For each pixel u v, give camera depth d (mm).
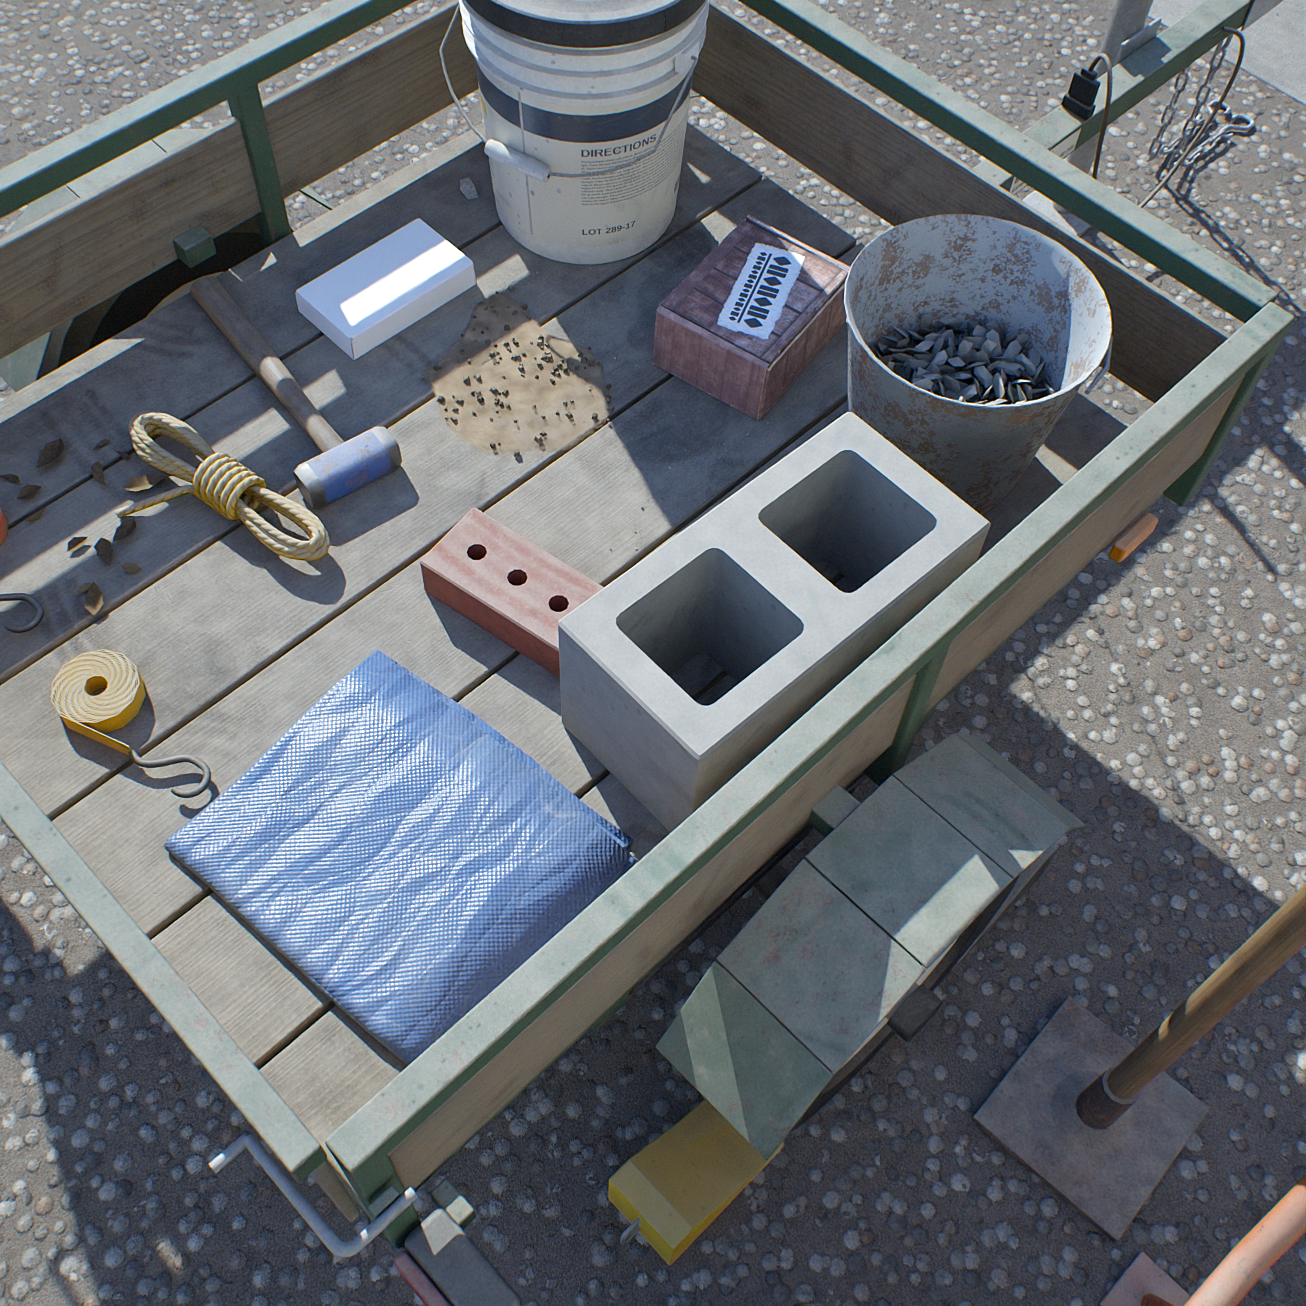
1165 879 1895
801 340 1734
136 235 1744
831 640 1366
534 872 1417
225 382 1764
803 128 1902
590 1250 1634
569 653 1390
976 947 1838
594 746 1490
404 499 1679
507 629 1551
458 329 1823
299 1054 1338
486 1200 1658
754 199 1967
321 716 1495
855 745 1370
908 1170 1691
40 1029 1756
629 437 1740
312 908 1393
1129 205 1612
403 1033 1332
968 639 1430
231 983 1372
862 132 1828
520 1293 1608
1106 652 2078
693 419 1758
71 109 2652
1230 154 2661
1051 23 2849
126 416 1731
